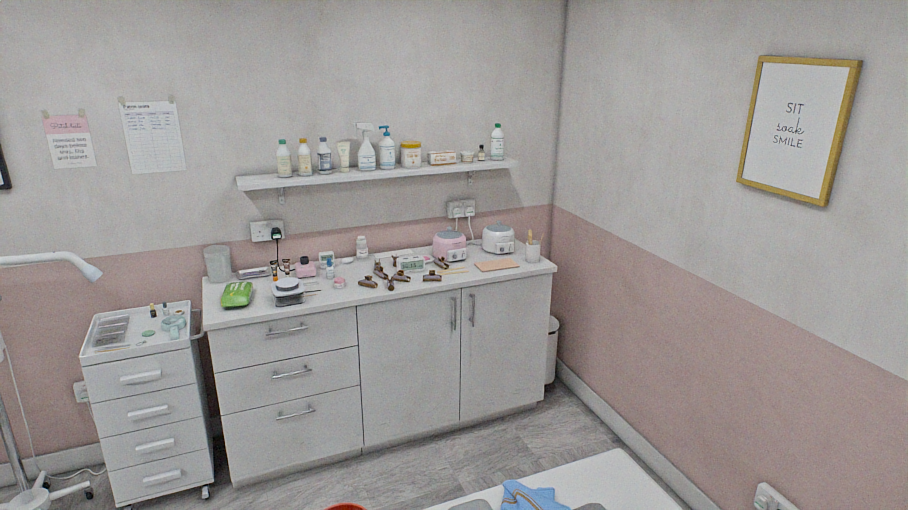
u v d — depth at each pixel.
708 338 2.357
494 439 2.979
